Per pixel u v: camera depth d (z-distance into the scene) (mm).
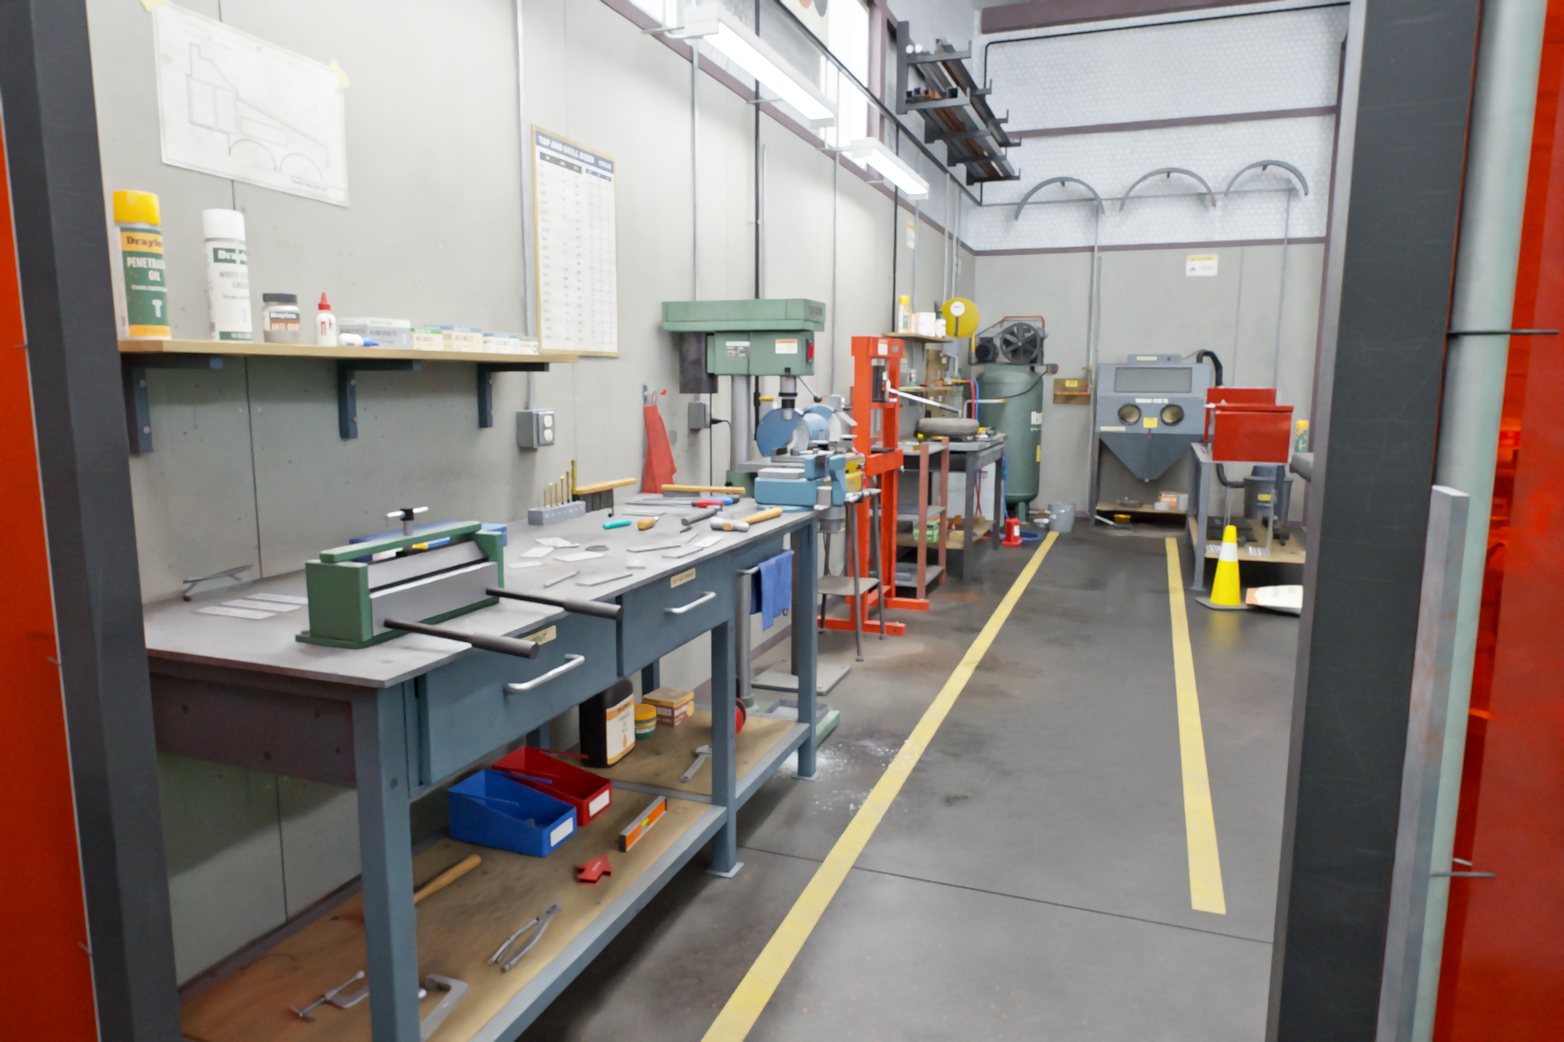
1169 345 8905
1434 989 570
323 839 2184
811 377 5115
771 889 2526
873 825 2889
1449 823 553
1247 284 8621
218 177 1852
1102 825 2897
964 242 8846
